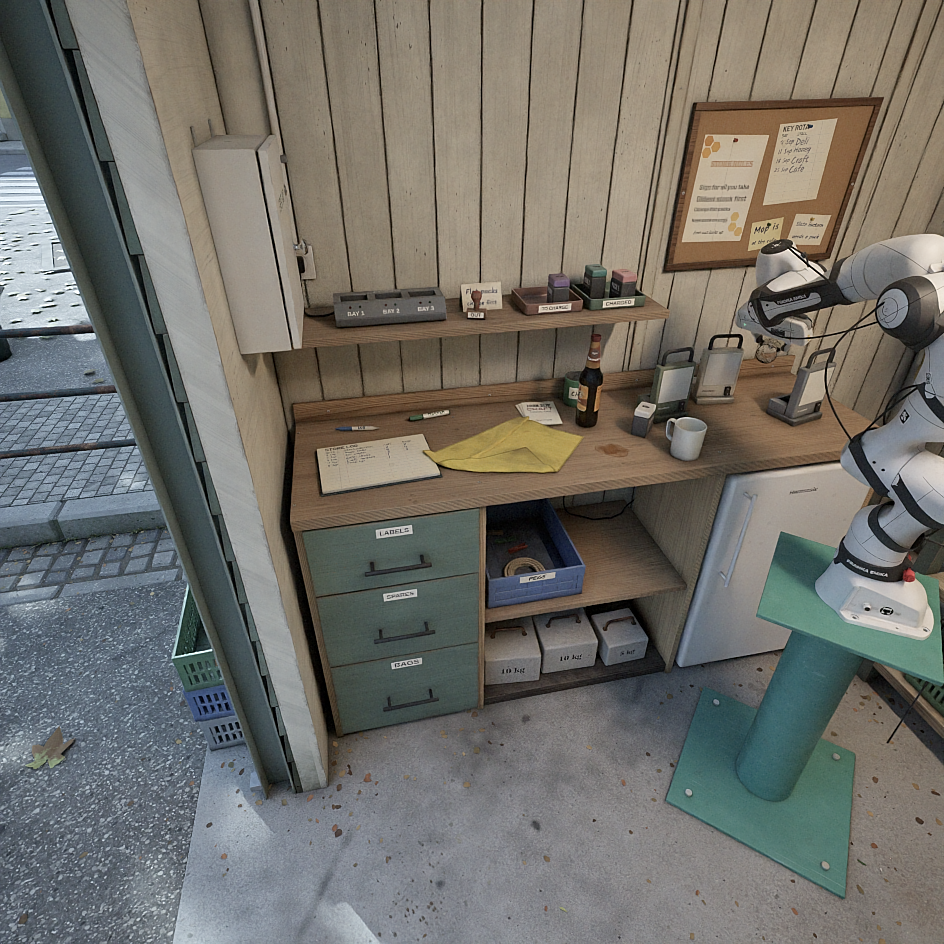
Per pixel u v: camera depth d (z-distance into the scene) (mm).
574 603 1807
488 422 1781
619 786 1766
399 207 1534
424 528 1485
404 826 1675
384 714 1854
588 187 1607
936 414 1063
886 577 1253
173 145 885
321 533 1426
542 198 1597
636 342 1887
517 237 1639
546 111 1487
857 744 1880
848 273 1208
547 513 2066
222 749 1869
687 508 1815
